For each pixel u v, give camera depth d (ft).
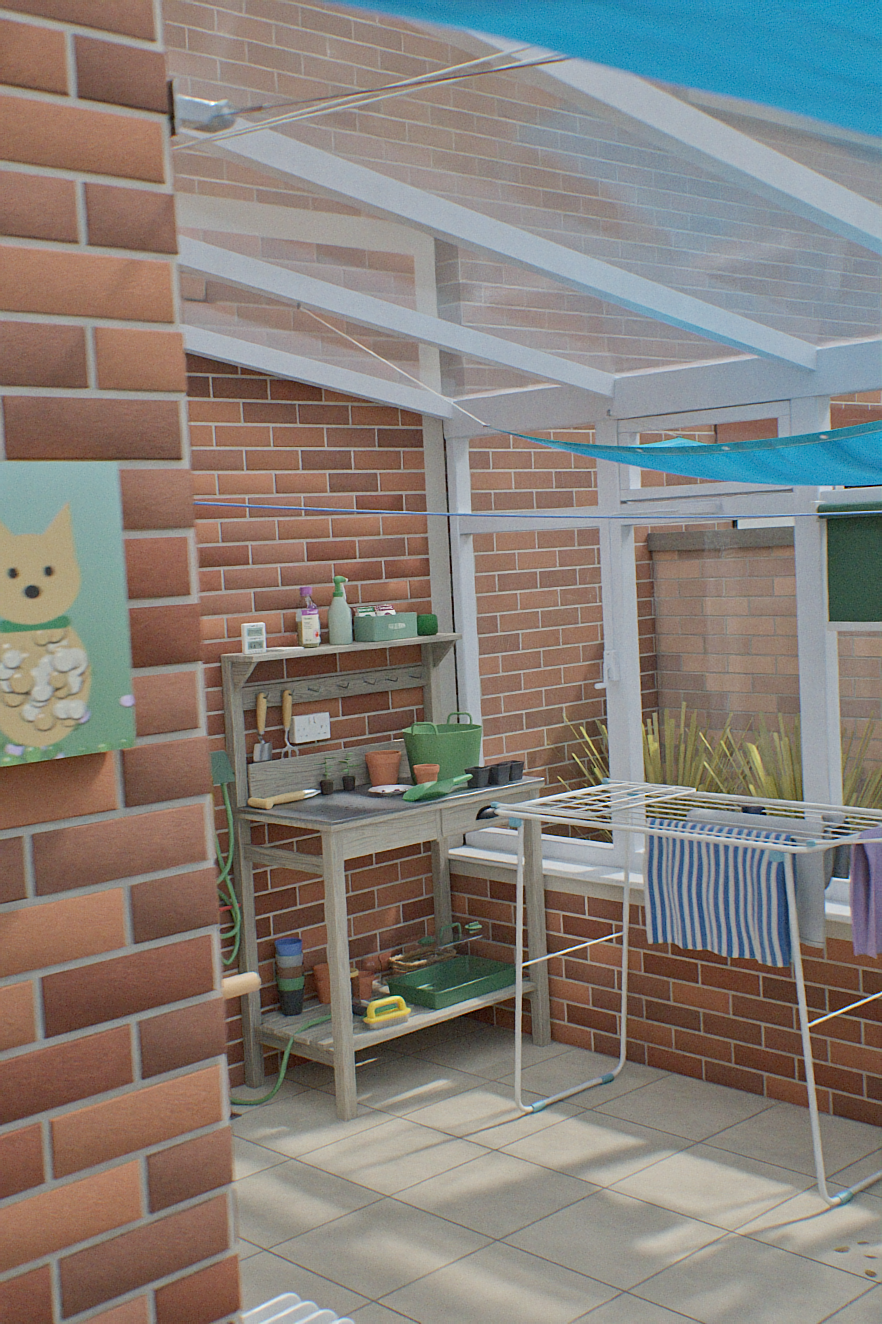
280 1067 16.934
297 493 16.966
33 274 5.331
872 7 2.584
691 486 15.977
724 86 3.208
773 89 3.177
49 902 5.428
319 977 16.880
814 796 15.221
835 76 3.022
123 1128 5.630
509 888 17.793
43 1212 5.417
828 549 14.823
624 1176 13.781
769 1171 13.745
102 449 5.523
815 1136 12.841
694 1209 13.054
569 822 14.285
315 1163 14.411
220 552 16.263
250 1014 16.425
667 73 3.118
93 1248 5.560
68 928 5.463
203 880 5.849
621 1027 16.277
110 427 5.545
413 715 18.167
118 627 5.438
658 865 14.121
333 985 15.369
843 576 14.722
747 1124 14.837
